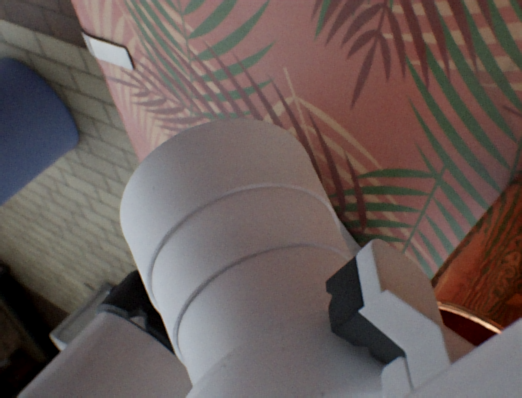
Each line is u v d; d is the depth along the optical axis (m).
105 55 0.522
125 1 0.463
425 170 0.392
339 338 0.150
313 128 0.429
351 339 0.140
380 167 0.414
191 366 0.183
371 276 0.137
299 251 0.184
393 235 0.452
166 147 0.213
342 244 0.198
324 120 0.417
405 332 0.119
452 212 0.402
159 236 0.199
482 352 0.094
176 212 0.198
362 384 0.143
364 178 0.431
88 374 0.410
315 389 0.142
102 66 0.541
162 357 0.417
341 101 0.397
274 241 0.183
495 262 0.303
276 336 0.154
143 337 0.422
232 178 0.198
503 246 0.309
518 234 0.313
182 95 0.497
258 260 0.181
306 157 0.227
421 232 0.432
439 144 0.372
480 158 0.361
